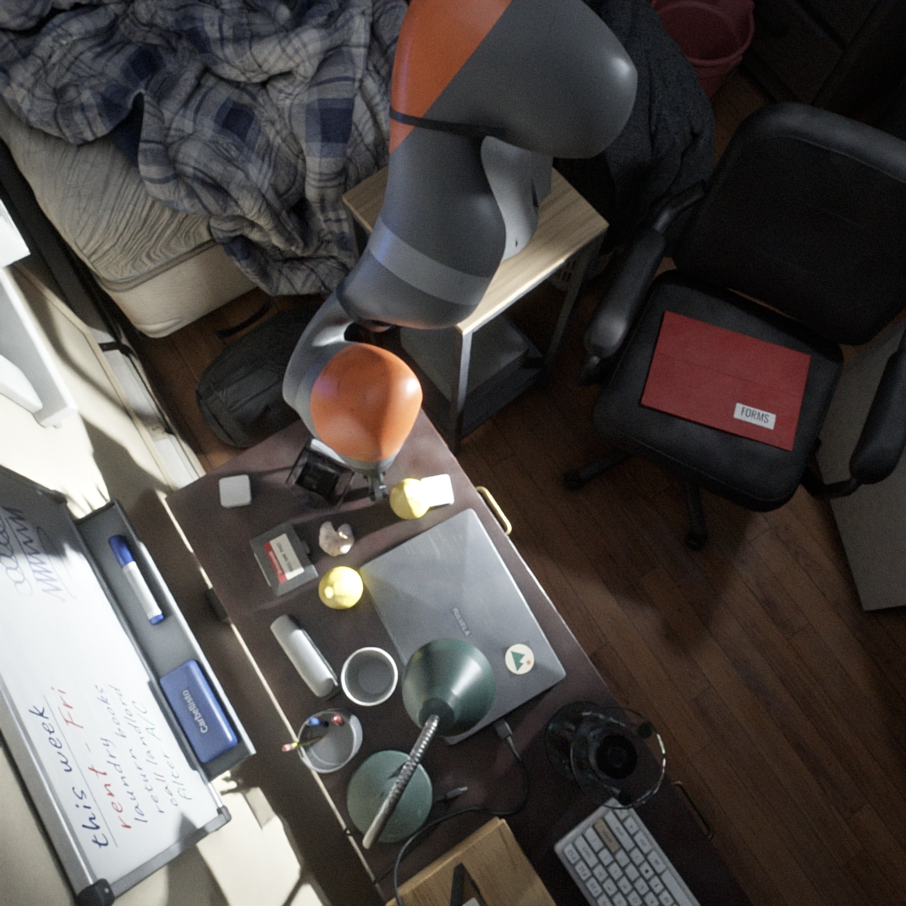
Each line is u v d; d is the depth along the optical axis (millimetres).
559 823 1095
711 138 1617
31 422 1082
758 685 1931
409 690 812
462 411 1738
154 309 1812
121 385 1887
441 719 744
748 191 1442
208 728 872
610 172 1588
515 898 982
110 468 1358
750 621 1978
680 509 2059
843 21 2036
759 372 1630
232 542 1195
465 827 1088
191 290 1833
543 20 610
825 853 1822
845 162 1323
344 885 1218
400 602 1155
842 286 1515
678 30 2369
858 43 2052
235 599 1169
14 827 522
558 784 1110
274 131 1545
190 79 1515
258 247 1803
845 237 1441
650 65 1487
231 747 877
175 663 919
